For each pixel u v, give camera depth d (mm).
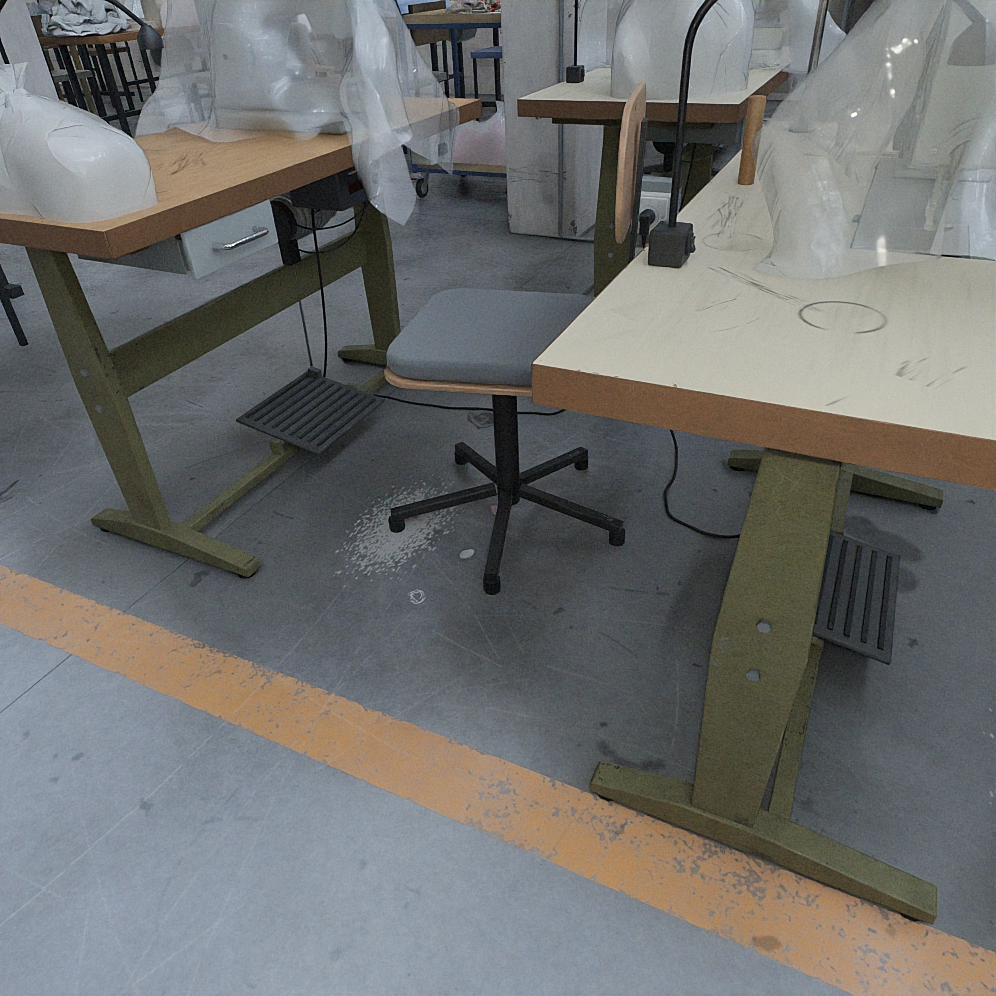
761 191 1100
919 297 752
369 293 2290
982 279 783
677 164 807
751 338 692
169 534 1651
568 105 1871
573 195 3315
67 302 1365
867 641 1275
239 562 1599
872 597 1359
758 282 806
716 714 950
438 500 1700
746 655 874
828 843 1030
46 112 1107
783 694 882
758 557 793
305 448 1878
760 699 903
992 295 748
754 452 1841
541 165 3305
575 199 3323
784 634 834
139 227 1132
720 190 1115
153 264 1277
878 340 676
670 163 2536
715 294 783
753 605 830
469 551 1633
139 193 1162
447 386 1373
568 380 662
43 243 1154
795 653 841
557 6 2939
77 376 1479
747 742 953
